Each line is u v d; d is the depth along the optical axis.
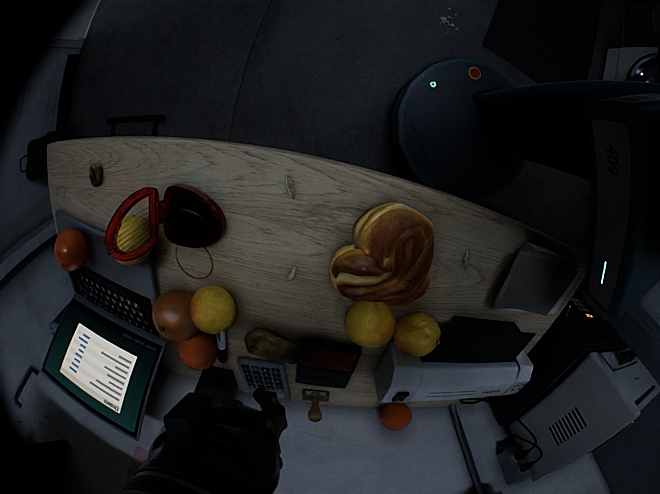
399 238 0.268
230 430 0.092
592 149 0.172
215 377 0.403
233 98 0.711
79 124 0.460
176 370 0.430
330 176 0.268
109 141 0.171
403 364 0.379
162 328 0.263
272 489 0.077
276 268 0.322
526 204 1.118
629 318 0.545
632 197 0.145
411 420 0.563
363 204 0.291
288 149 0.870
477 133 0.696
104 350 0.260
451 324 0.423
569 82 0.289
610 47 0.576
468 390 0.418
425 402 0.583
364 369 0.464
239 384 0.465
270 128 0.811
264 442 0.100
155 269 0.292
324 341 0.407
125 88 0.502
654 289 0.804
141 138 0.191
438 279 0.365
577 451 0.325
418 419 0.570
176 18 0.402
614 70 0.600
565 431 0.383
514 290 0.355
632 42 0.425
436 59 0.729
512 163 0.760
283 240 0.302
